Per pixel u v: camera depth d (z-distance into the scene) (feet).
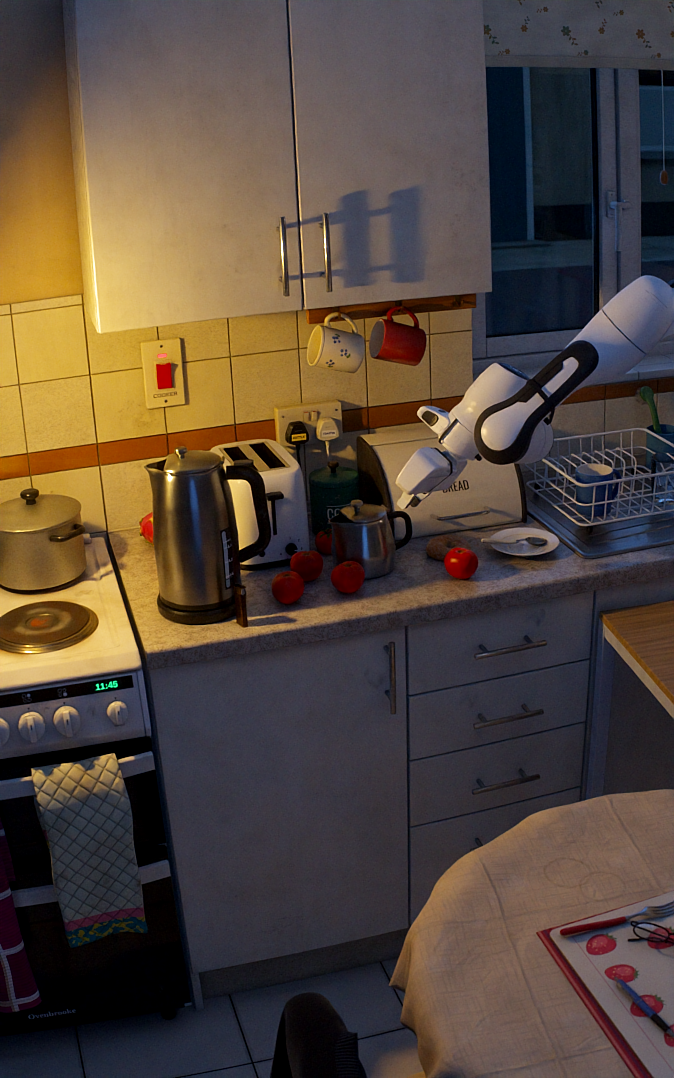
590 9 8.131
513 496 8.292
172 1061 7.591
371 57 6.963
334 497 8.131
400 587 7.474
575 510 8.551
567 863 5.590
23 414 8.120
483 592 7.340
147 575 7.836
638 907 5.190
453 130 7.264
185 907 7.631
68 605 7.364
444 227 7.474
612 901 5.288
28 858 6.998
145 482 8.529
